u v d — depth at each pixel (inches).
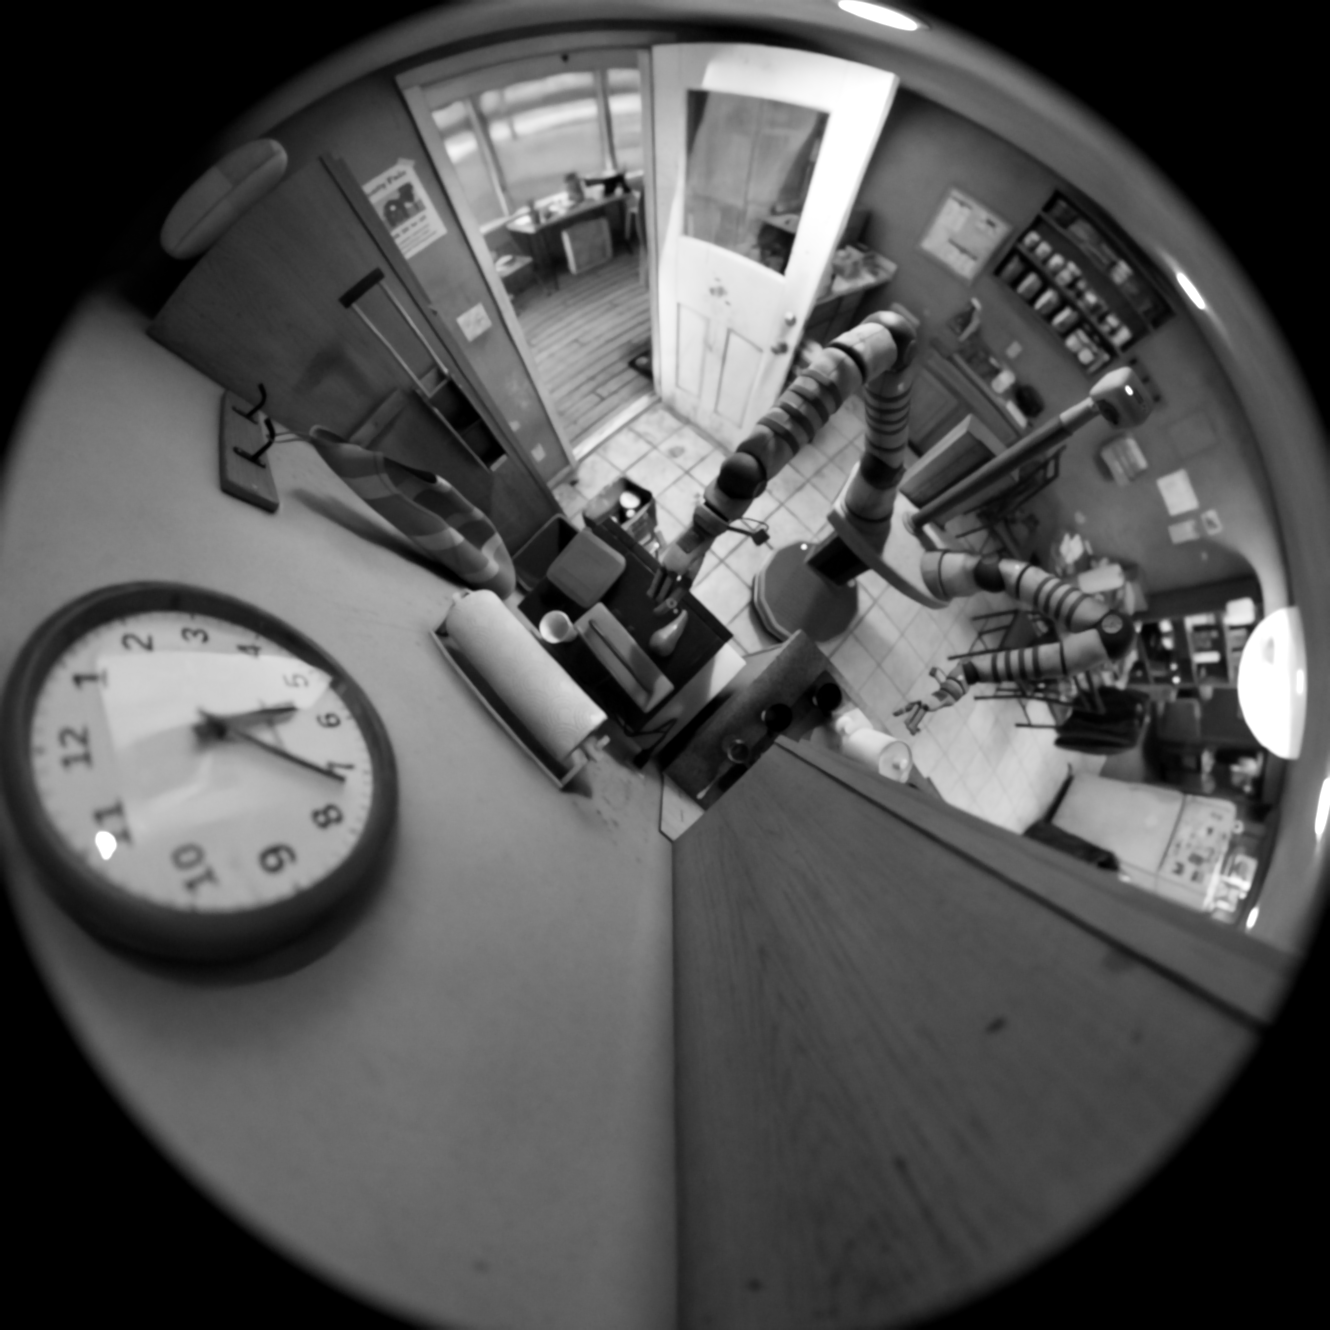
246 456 7.16
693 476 75.51
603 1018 6.78
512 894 8.77
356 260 7.32
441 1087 2.59
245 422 7.62
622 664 24.79
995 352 39.45
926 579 32.36
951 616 74.59
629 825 20.16
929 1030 3.27
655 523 64.30
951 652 74.32
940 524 32.86
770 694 37.71
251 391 8.51
